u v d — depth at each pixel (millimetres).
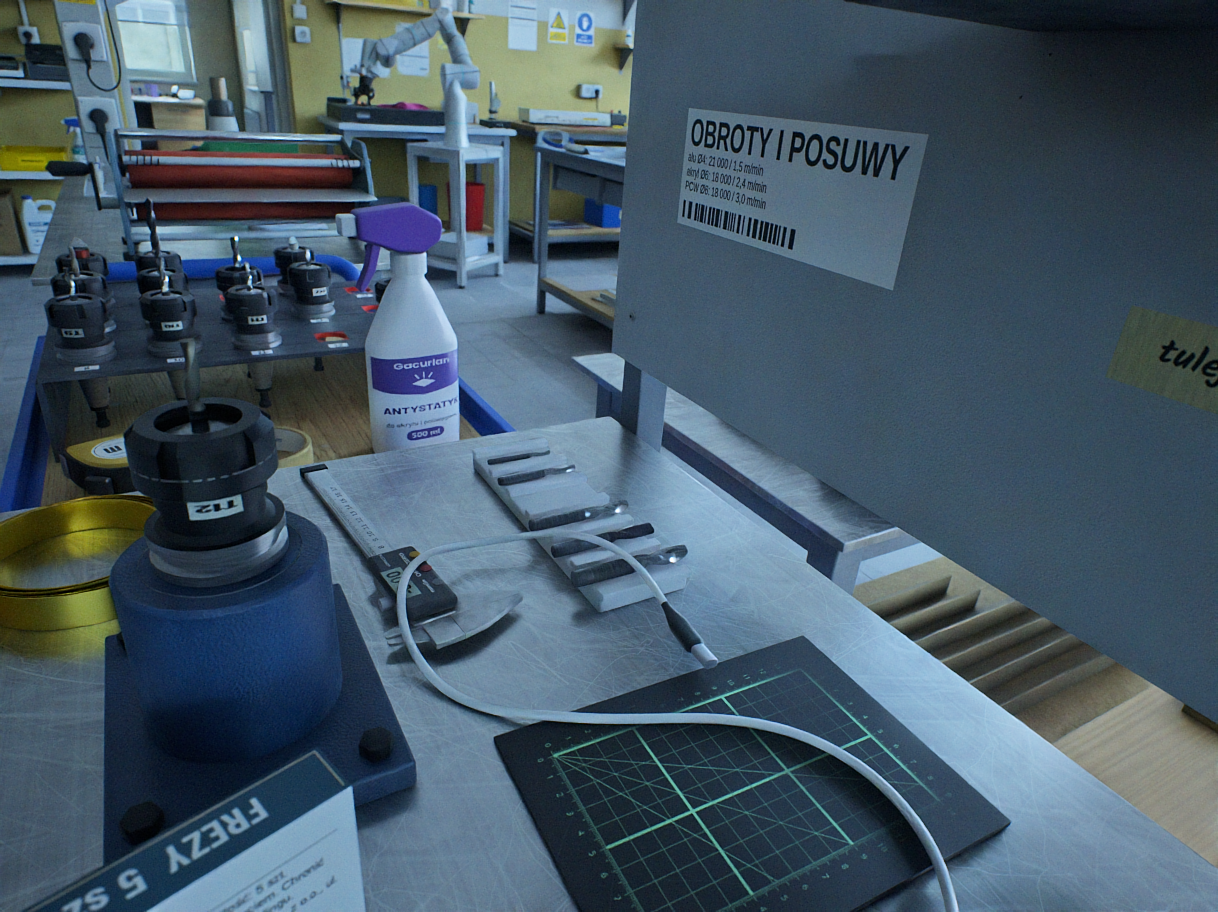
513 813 315
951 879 302
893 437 419
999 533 373
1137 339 305
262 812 222
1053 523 349
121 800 292
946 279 375
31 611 388
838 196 424
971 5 253
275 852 219
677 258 564
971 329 368
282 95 4972
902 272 397
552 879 291
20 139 4267
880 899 293
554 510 512
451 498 544
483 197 5220
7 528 444
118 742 317
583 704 373
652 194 578
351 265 1233
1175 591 309
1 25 4043
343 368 1039
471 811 315
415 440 802
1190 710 1145
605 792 324
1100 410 323
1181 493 301
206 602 285
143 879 202
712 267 530
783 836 311
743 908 282
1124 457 317
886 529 750
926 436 400
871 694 393
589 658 403
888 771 345
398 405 778
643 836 306
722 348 535
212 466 273
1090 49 303
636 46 565
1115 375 315
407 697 369
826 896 289
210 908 209
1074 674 1453
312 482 541
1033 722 1379
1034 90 325
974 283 363
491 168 5621
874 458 433
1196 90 276
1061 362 333
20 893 272
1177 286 291
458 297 4457
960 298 370
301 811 223
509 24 5276
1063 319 330
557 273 5176
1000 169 343
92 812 303
